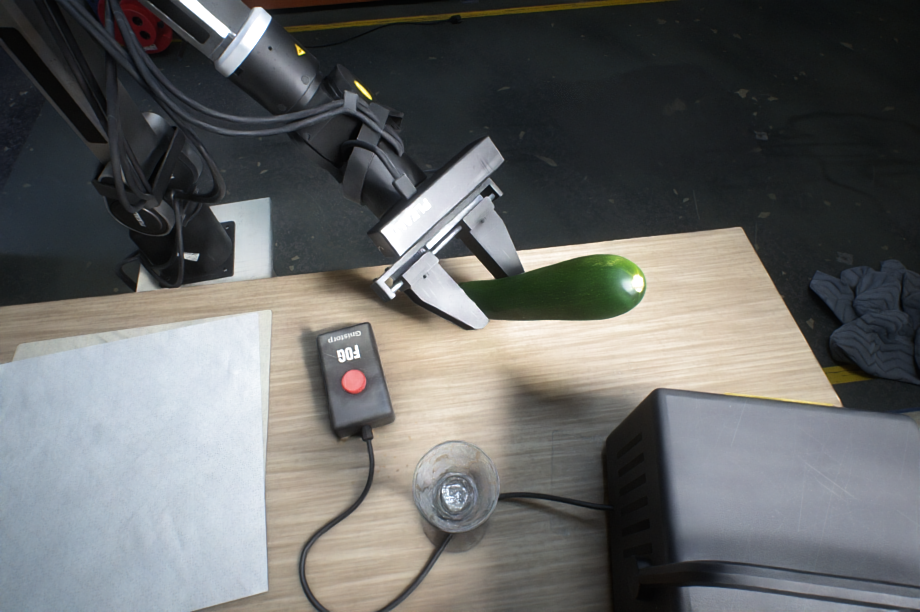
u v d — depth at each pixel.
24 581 0.396
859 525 0.285
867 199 1.750
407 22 2.383
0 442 0.456
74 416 0.468
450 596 0.388
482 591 0.390
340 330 0.482
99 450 0.451
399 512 0.421
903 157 1.857
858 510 0.289
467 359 0.495
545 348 0.501
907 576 0.271
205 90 2.140
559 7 2.445
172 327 0.519
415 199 0.365
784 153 1.879
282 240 1.693
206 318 0.524
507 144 1.929
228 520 0.418
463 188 0.383
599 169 1.849
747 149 1.890
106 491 0.432
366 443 0.453
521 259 0.560
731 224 1.699
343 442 0.453
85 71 0.348
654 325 0.512
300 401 0.475
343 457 0.446
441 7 2.463
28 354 0.505
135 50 0.318
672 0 2.463
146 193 0.466
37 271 1.640
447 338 0.508
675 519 0.289
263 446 0.452
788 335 0.504
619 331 0.509
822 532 0.283
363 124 0.400
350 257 1.650
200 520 0.418
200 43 0.355
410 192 0.375
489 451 0.447
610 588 0.389
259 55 0.358
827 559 0.276
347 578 0.396
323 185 1.828
